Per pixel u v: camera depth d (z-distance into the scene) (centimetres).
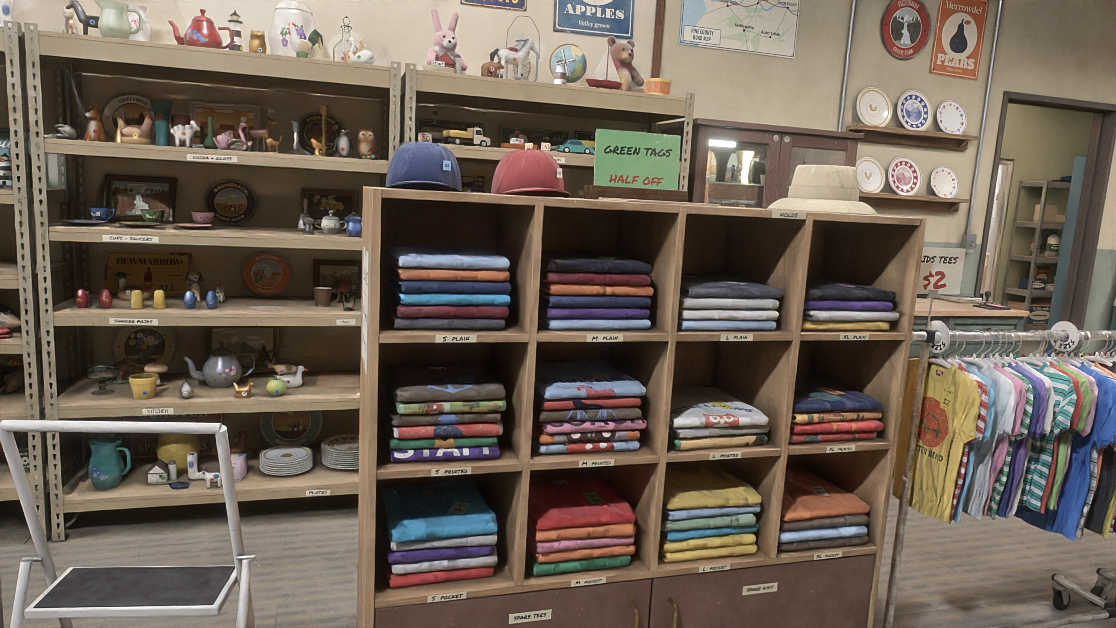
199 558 269.7
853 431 190.6
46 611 152.3
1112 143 460.2
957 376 199.2
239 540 163.6
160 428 147.6
